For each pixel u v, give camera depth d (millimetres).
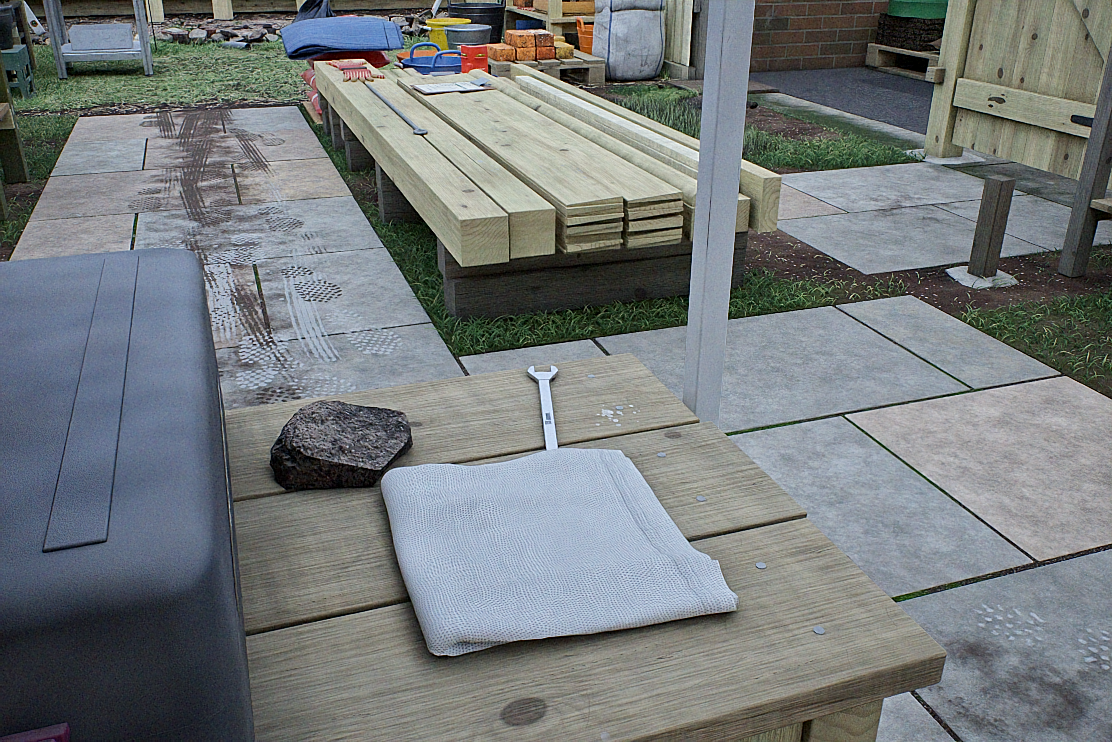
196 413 463
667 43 5415
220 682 377
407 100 3127
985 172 3446
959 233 2770
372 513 631
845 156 3608
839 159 3569
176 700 366
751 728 486
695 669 502
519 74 3640
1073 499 1504
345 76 3520
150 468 412
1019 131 3283
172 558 357
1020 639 1211
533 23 6859
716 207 746
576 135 2574
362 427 685
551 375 811
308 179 3305
